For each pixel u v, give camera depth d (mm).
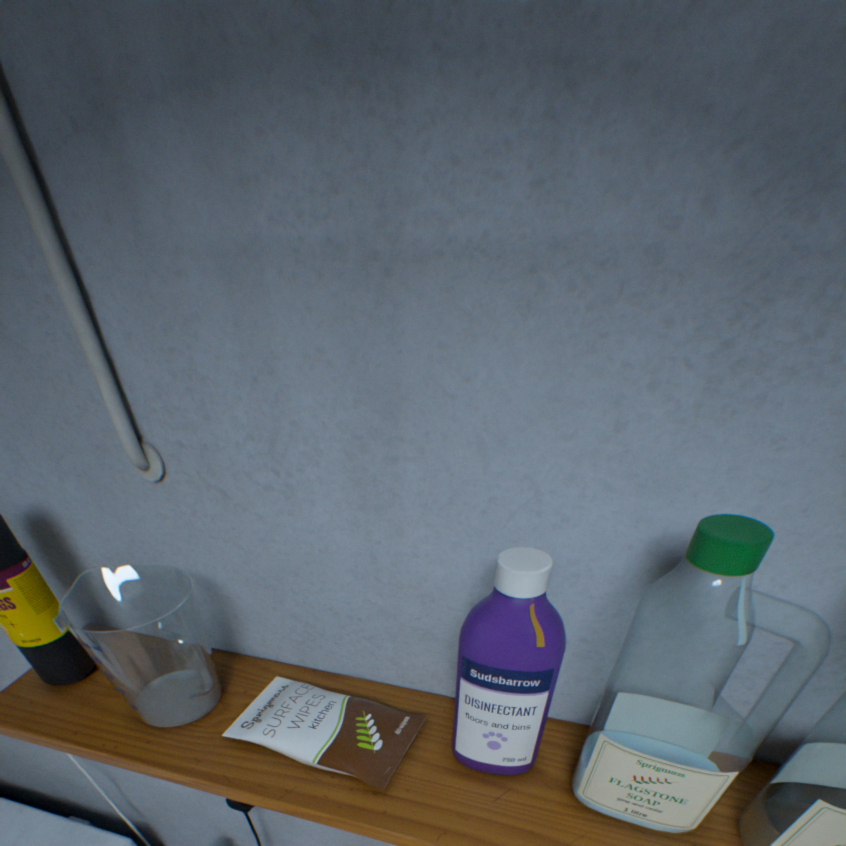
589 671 497
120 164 327
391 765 496
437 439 386
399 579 488
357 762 490
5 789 1377
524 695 412
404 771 506
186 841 1224
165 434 455
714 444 334
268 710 538
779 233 261
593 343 316
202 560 551
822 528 349
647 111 247
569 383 335
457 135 273
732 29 224
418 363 354
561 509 394
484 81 257
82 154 329
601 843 447
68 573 636
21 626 532
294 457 433
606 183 268
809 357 291
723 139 246
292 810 487
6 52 305
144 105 303
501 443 374
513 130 265
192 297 369
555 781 493
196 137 306
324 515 464
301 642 596
